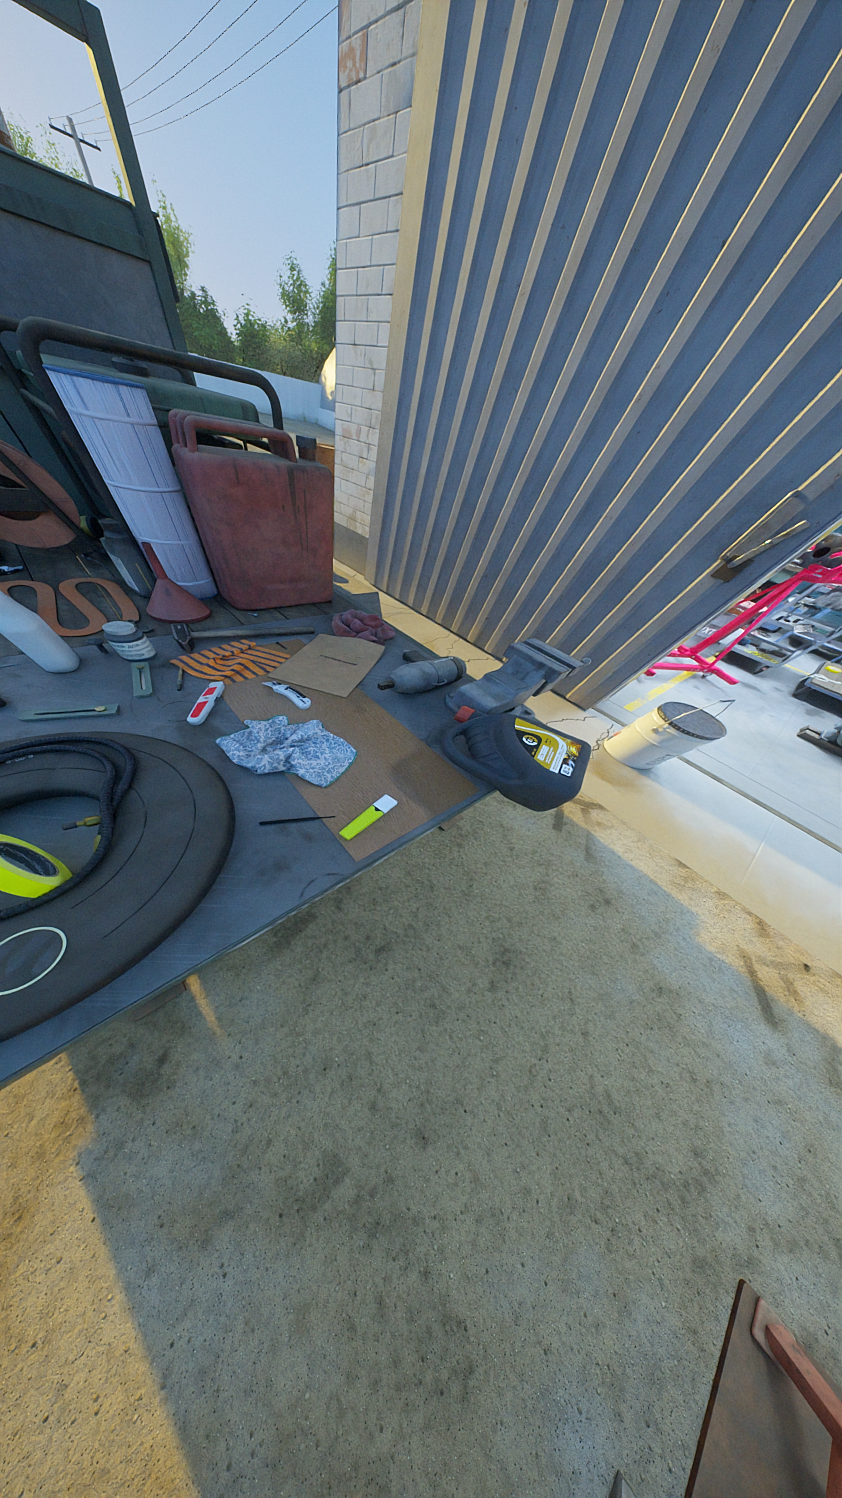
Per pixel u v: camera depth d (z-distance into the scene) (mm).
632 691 2375
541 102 1032
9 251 784
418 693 799
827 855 1534
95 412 586
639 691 2392
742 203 895
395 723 704
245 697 687
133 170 775
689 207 945
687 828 1514
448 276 1440
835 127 770
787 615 2816
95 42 659
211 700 642
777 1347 599
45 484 864
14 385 892
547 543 1713
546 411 1424
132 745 498
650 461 1272
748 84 813
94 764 464
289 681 743
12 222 760
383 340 1873
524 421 1514
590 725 1982
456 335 1522
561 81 997
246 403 796
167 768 475
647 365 1163
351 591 1305
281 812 513
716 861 1405
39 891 338
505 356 1428
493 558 1985
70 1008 325
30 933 318
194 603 856
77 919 333
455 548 2149
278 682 740
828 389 935
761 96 803
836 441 976
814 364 939
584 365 1277
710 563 1309
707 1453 535
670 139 913
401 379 1816
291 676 758
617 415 1283
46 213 765
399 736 677
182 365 679
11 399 962
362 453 2409
